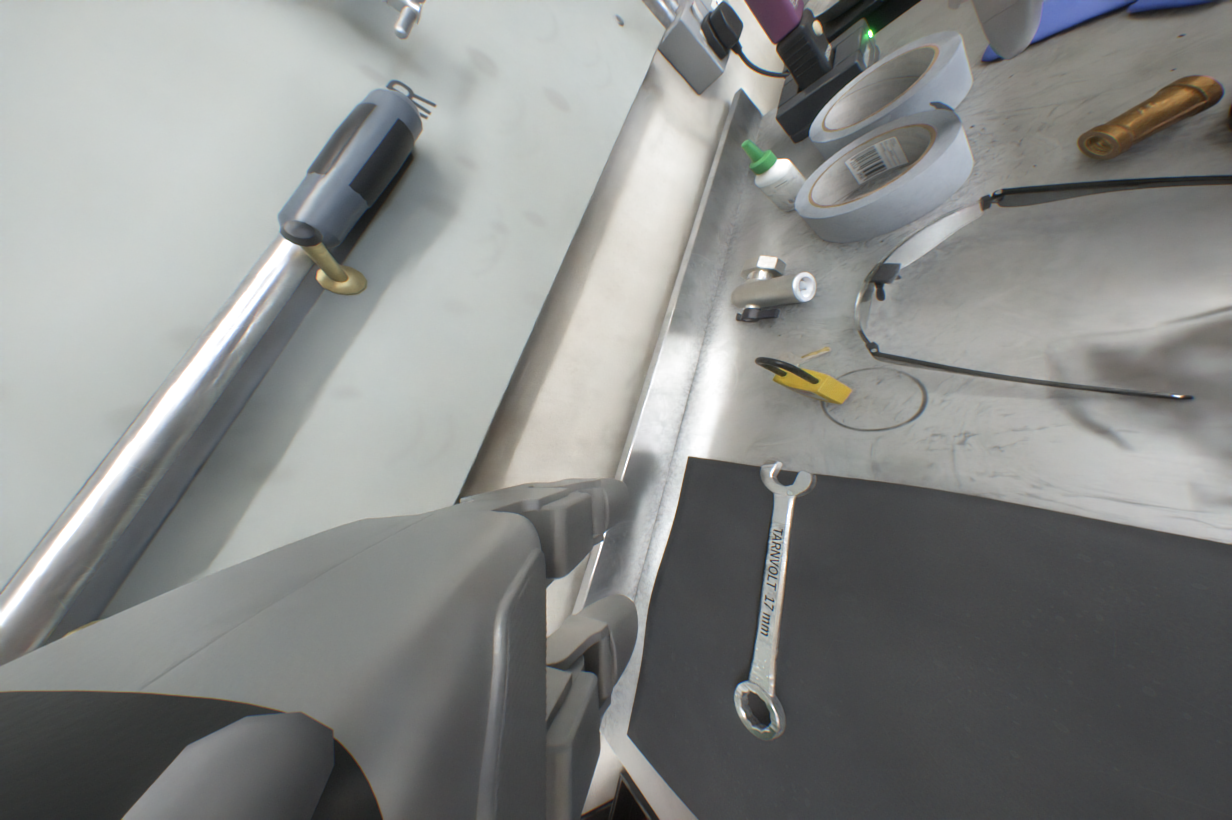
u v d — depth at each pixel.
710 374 0.365
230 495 0.166
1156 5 0.205
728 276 0.413
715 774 0.210
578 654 0.093
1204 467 0.135
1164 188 0.175
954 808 0.143
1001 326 0.200
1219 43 0.182
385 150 0.183
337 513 0.189
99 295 0.148
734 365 0.344
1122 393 0.154
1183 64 0.189
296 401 0.183
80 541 0.124
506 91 0.265
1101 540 0.144
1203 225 0.161
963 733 0.150
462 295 0.236
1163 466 0.142
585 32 0.315
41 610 0.119
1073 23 0.237
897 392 0.226
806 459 0.252
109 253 0.150
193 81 0.168
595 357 0.338
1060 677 0.138
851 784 0.168
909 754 0.158
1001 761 0.140
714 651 0.241
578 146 0.302
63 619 0.138
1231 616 0.118
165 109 0.162
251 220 0.177
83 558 0.125
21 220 0.138
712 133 0.480
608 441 0.341
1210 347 0.145
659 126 0.416
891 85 0.320
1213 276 0.153
